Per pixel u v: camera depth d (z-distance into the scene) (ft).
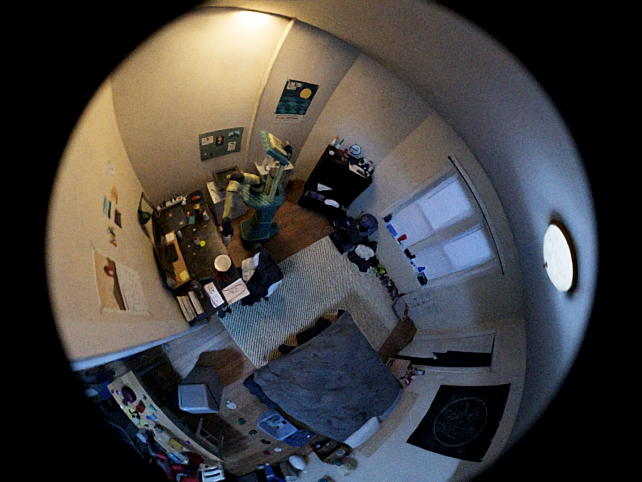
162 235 3.035
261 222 5.818
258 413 4.342
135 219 2.156
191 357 4.225
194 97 1.917
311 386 4.326
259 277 5.385
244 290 4.414
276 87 3.239
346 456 3.137
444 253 7.463
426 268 8.505
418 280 8.976
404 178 7.156
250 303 5.192
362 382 5.148
